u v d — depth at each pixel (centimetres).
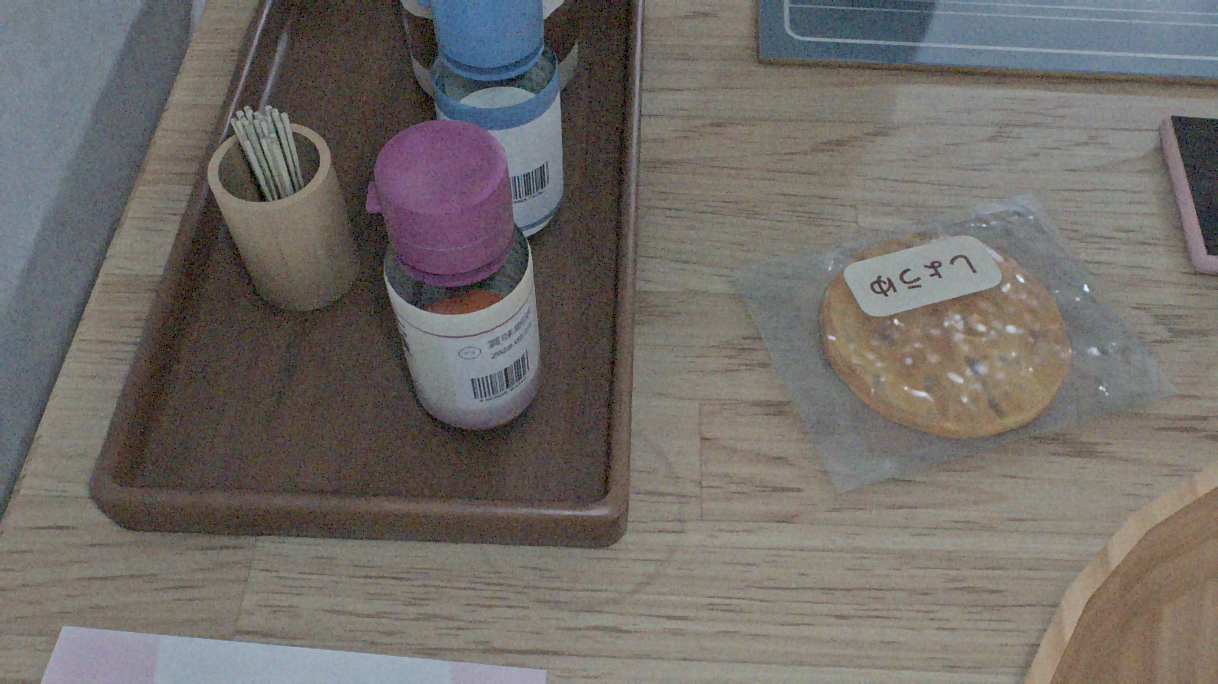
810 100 43.4
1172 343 36.6
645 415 35.0
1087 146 41.9
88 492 33.4
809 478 33.7
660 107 43.2
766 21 45.5
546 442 33.7
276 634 30.8
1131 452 34.2
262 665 25.6
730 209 40.1
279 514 31.0
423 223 25.8
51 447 34.3
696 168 41.3
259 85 42.3
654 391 35.5
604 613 31.2
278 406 34.4
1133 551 25.6
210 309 36.6
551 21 39.1
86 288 51.2
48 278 47.9
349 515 30.8
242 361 35.4
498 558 32.2
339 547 32.4
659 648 30.6
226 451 33.5
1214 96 43.5
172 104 43.2
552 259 37.9
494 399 31.7
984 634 30.9
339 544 32.4
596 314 36.5
